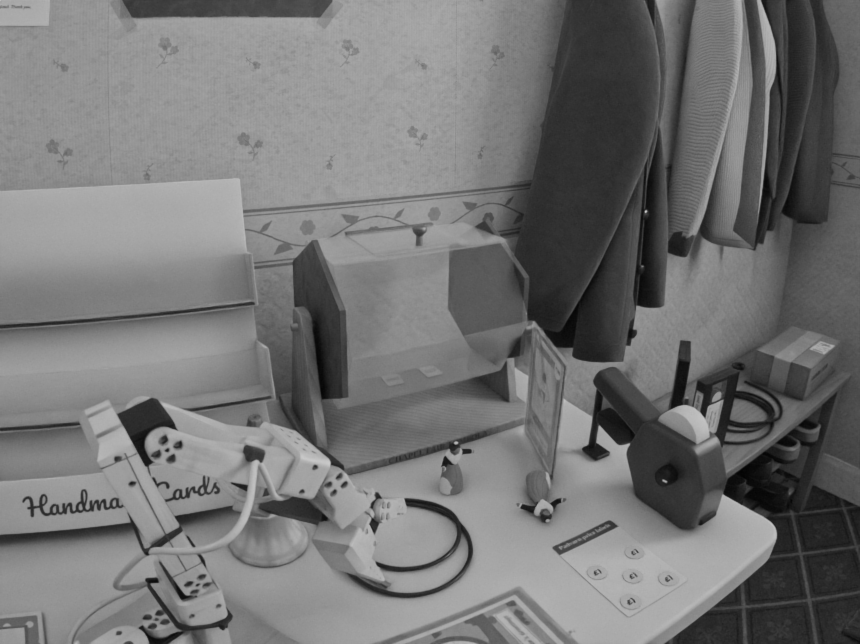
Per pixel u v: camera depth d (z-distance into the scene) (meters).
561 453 0.664
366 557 0.387
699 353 1.339
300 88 0.831
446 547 0.505
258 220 0.817
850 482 1.224
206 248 0.649
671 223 1.172
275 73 0.813
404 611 0.417
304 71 0.831
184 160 0.765
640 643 0.355
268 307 0.833
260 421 0.491
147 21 0.728
